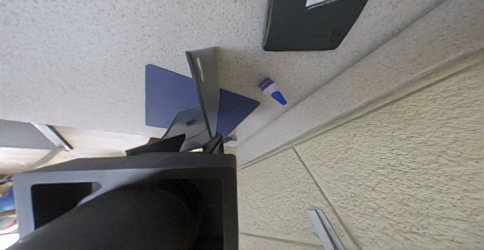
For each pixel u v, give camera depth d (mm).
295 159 268
